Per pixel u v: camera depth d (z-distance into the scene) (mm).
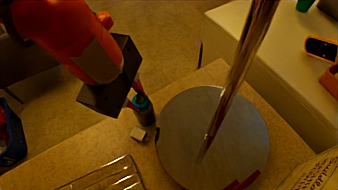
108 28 273
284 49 556
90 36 186
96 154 464
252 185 408
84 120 1533
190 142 442
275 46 565
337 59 428
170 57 1884
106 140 483
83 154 464
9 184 420
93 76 223
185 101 504
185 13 2289
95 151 468
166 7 2381
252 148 426
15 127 1359
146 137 484
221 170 404
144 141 478
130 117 517
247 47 195
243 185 384
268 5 149
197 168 409
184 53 1907
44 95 1695
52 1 153
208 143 438
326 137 443
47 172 440
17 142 1272
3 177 429
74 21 162
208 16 664
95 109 276
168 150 434
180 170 408
